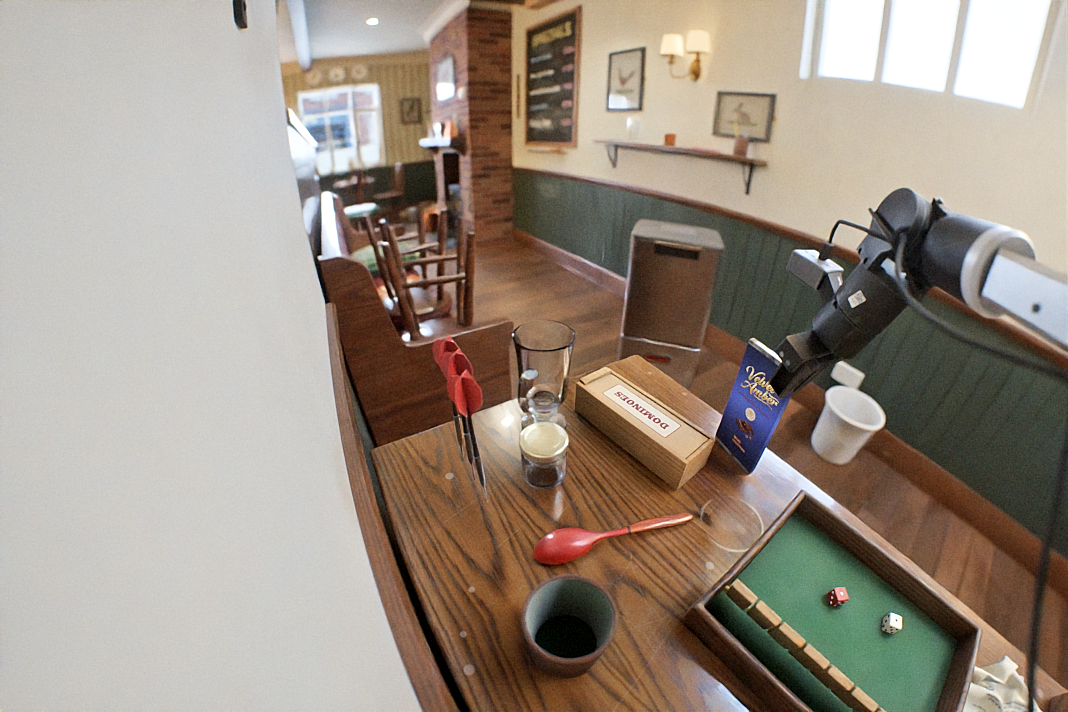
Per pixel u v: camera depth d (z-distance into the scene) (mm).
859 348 284
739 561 318
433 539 378
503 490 441
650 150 2187
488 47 2907
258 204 231
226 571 72
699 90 1718
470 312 1146
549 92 2805
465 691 250
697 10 1481
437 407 1134
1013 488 894
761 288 1864
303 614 107
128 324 59
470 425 344
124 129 56
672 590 334
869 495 1297
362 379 946
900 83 962
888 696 200
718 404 1828
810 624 278
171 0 70
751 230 1800
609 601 252
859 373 1483
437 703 187
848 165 1244
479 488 442
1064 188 560
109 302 52
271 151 315
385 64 4459
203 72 113
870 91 1025
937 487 1203
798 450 1543
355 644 144
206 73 117
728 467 471
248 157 209
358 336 883
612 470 471
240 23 164
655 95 1976
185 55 90
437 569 349
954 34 694
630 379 638
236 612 67
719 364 2142
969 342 122
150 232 73
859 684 218
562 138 2886
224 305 132
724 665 265
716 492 437
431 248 1373
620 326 2499
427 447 494
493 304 2748
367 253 1989
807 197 1469
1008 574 830
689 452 430
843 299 275
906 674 211
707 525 398
